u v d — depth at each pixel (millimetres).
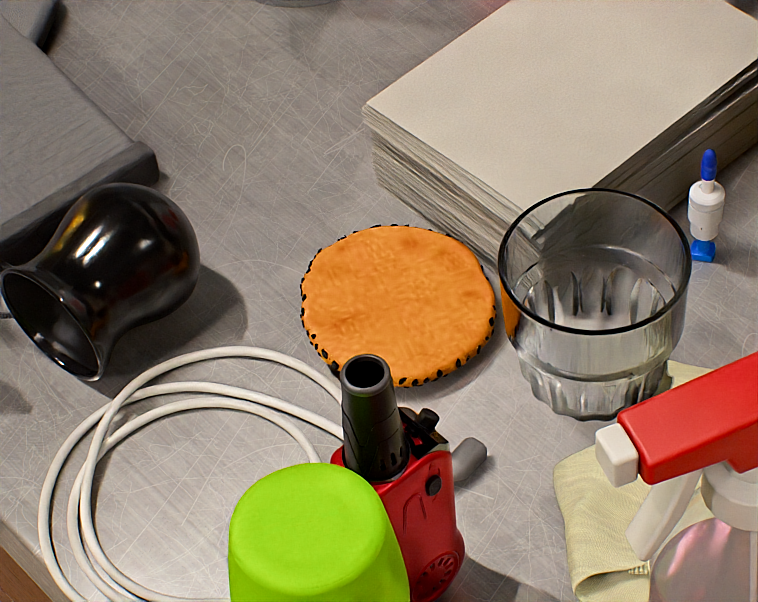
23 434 975
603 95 1007
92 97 1124
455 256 1005
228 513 936
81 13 1170
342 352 967
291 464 951
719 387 671
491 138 993
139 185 986
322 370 986
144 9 1168
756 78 1027
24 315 998
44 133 1077
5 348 1010
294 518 768
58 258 958
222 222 1055
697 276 1007
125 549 927
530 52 1031
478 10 1146
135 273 960
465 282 995
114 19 1165
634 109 999
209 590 909
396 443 797
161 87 1125
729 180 1047
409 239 1011
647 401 673
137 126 1106
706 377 674
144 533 932
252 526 767
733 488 699
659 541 708
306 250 1038
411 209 1049
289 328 1005
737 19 1035
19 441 972
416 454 815
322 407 971
